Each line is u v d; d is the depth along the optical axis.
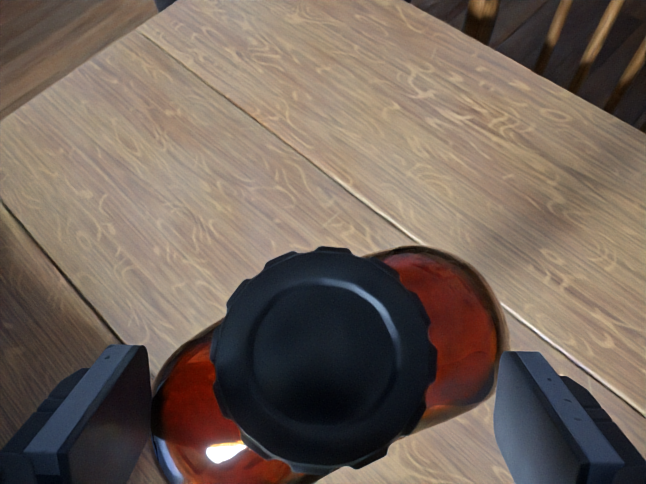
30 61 1.634
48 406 0.098
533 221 0.405
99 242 0.424
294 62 0.502
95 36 1.665
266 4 0.544
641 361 0.350
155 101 0.492
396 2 0.531
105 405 0.094
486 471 0.326
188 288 0.400
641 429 0.331
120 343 0.384
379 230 0.411
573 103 0.455
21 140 0.482
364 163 0.442
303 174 0.441
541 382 0.100
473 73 0.480
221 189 0.440
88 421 0.087
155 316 0.391
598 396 0.342
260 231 0.418
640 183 0.414
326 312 0.076
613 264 0.384
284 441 0.072
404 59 0.494
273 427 0.072
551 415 0.090
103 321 0.395
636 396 0.340
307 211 0.424
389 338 0.076
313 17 0.530
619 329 0.361
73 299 0.402
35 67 1.619
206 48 0.520
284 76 0.495
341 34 0.515
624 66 1.451
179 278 0.404
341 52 0.504
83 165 0.462
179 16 0.545
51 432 0.084
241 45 0.518
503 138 0.443
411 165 0.437
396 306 0.077
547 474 0.090
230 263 0.407
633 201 0.407
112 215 0.436
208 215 0.429
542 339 0.363
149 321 0.389
